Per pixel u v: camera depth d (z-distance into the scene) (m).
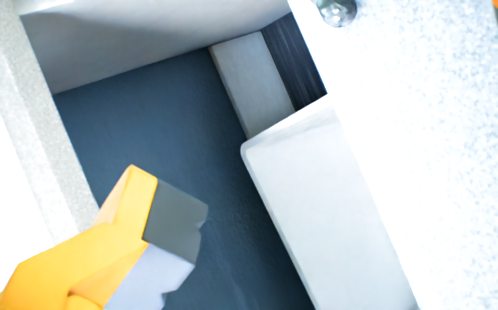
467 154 0.539
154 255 0.140
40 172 0.912
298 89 1.920
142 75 1.751
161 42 1.561
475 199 0.544
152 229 0.141
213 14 1.500
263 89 1.908
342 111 0.599
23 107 0.898
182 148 1.764
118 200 0.143
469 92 0.524
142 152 1.707
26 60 0.911
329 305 1.679
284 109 1.929
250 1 1.525
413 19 0.536
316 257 1.696
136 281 0.144
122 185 0.147
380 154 0.588
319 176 1.756
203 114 1.816
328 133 1.799
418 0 0.529
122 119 1.699
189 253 0.142
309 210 1.719
